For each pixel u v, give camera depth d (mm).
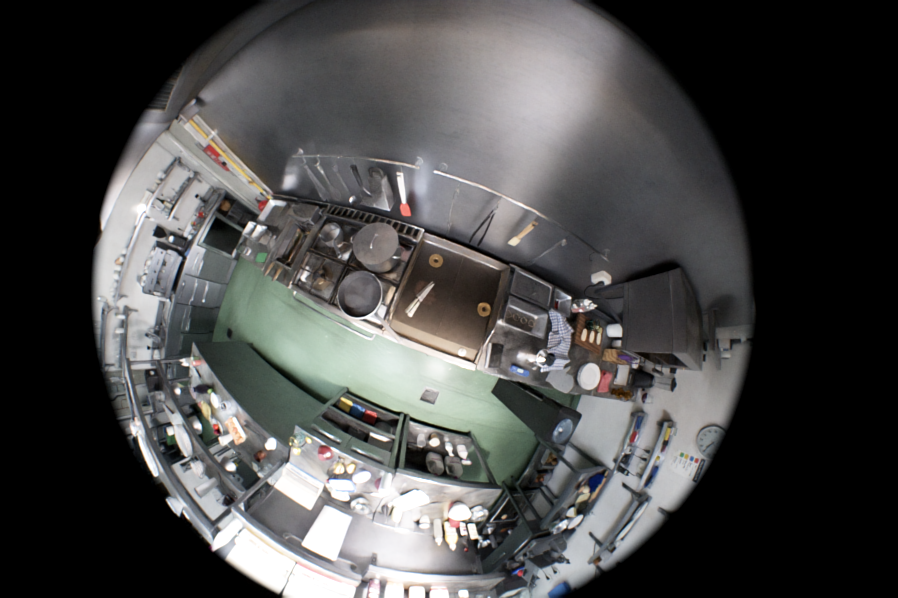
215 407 617
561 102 167
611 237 400
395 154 515
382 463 762
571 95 140
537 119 235
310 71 193
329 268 1012
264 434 678
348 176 706
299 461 658
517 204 538
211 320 1530
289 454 681
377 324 947
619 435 716
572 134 218
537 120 237
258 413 783
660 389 534
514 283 862
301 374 1605
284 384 1336
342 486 585
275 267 957
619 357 724
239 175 836
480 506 609
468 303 935
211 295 1487
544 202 465
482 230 792
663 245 244
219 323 1654
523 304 856
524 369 856
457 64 177
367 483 660
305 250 987
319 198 1004
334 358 1673
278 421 852
